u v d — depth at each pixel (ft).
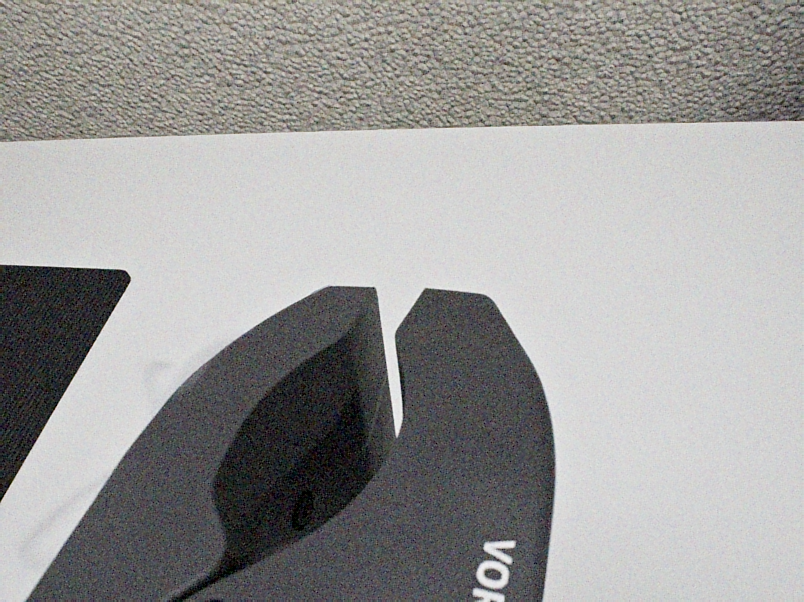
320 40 2.315
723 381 1.280
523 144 1.881
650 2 2.055
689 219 1.589
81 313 1.643
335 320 0.424
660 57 2.199
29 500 1.316
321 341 0.397
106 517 0.283
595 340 1.388
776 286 1.417
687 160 1.737
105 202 1.978
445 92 2.421
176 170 2.039
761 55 2.143
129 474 0.302
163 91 2.580
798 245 1.486
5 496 1.330
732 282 1.441
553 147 1.853
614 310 1.435
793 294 1.396
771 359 1.298
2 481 1.338
